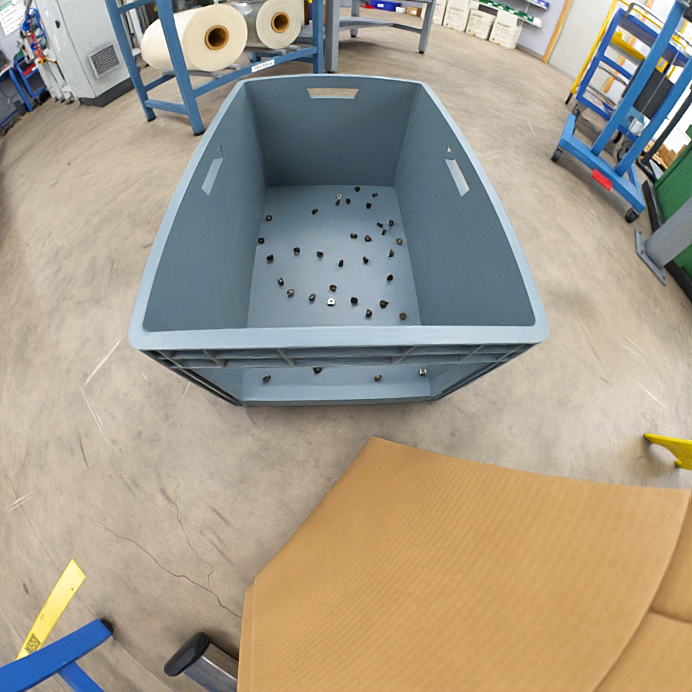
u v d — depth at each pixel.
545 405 0.497
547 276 0.612
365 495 0.334
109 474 0.418
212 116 0.838
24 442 0.410
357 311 0.537
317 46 0.809
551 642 0.060
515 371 0.521
